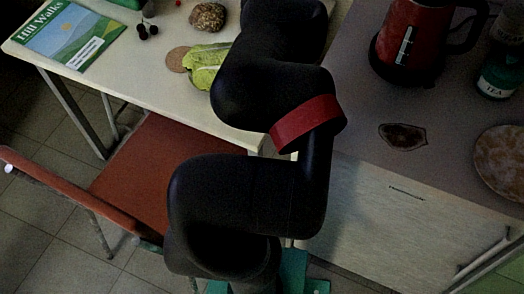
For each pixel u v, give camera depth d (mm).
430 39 938
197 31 1349
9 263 1730
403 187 1029
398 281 1541
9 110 2101
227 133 1162
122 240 1778
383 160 939
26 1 2251
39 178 968
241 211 451
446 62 1079
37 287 1683
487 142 948
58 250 1757
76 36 1330
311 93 467
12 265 1726
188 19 1367
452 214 1034
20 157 989
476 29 945
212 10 1340
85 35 1332
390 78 1034
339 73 1060
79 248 1761
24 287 1683
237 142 1162
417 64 993
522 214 878
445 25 923
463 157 944
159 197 1374
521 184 903
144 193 1381
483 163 922
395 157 943
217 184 452
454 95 1028
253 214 451
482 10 902
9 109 2104
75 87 2173
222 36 1339
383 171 938
